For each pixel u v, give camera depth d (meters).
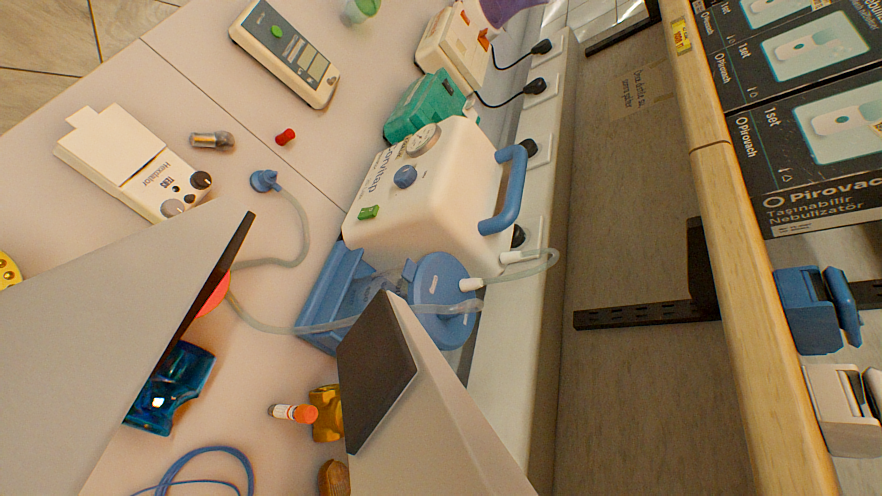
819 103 0.355
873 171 0.302
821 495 0.176
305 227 0.541
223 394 0.418
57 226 0.352
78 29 1.172
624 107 0.831
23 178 0.343
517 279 0.634
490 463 0.051
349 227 0.546
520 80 1.179
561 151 0.788
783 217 0.357
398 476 0.058
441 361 0.075
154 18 1.344
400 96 0.770
